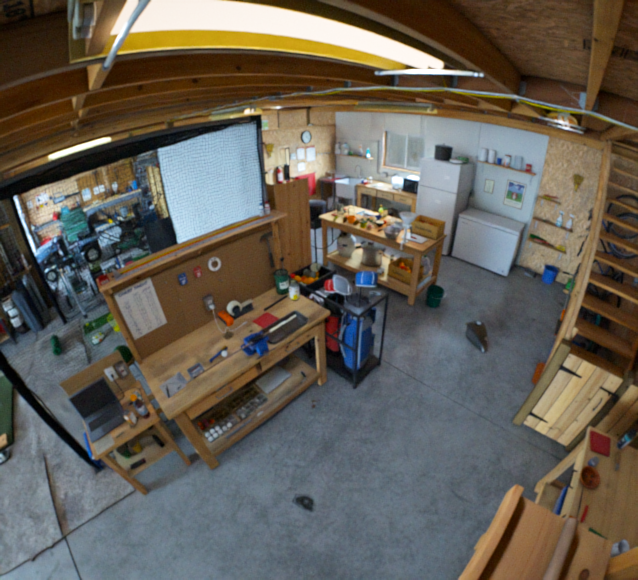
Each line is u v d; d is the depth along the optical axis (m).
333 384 2.948
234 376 1.914
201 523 1.738
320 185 6.964
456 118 4.617
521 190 4.409
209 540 1.636
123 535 1.518
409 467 2.184
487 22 0.596
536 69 0.992
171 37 0.452
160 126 7.406
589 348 2.840
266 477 2.118
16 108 0.470
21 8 0.183
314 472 2.171
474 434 2.391
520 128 3.939
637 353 2.131
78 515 1.528
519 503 0.439
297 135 5.846
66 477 1.774
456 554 1.548
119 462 1.773
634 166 2.867
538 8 0.408
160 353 2.029
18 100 0.464
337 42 0.648
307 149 6.201
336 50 0.788
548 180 4.009
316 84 1.766
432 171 4.703
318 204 4.586
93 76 0.528
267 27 0.495
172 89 1.151
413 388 2.881
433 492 1.983
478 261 4.908
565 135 3.473
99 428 1.562
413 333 3.573
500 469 2.071
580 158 3.464
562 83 1.058
